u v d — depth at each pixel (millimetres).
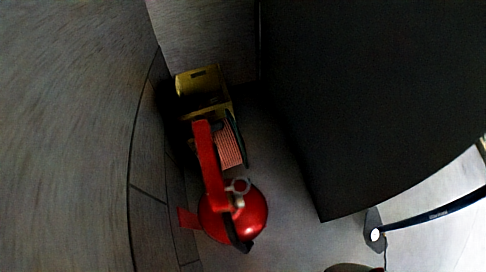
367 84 244
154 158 451
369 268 152
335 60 319
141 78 461
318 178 535
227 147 535
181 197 579
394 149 202
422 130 138
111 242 156
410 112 158
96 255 110
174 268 294
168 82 776
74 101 156
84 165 163
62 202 94
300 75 515
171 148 636
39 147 76
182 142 444
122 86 333
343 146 366
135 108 398
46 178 79
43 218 54
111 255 139
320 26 323
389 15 136
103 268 107
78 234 99
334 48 307
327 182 473
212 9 624
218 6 620
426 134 131
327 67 358
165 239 332
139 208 283
